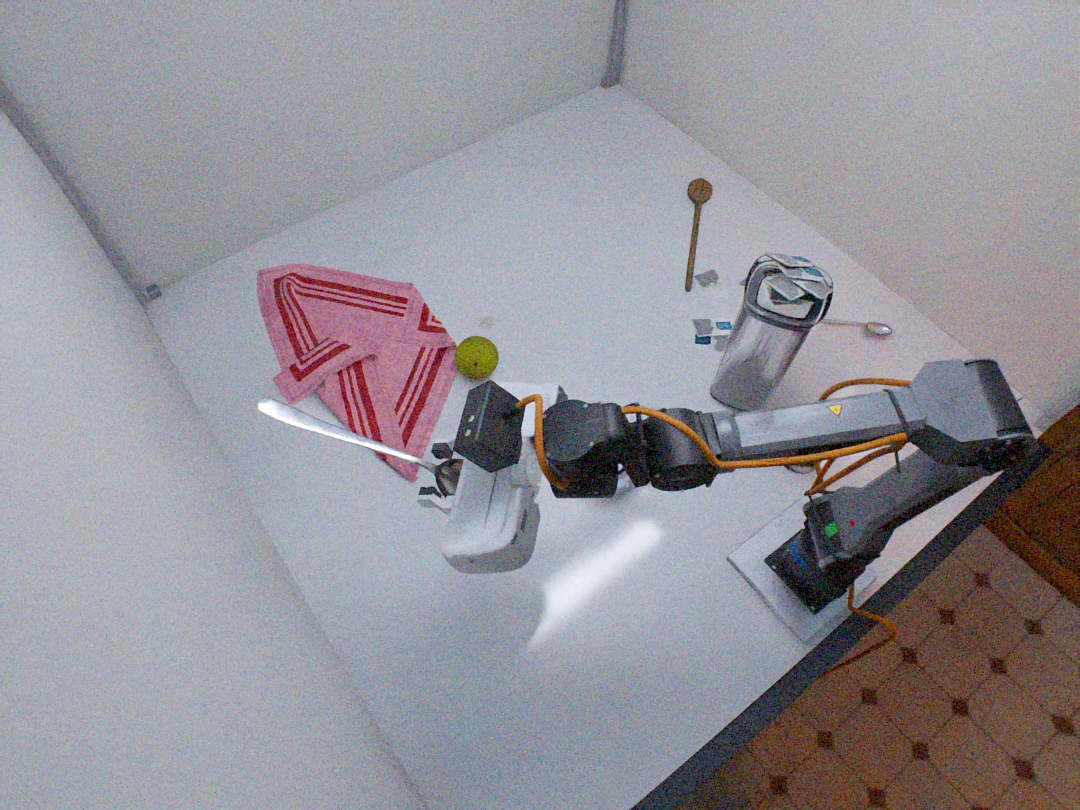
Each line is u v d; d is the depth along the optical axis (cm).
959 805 146.7
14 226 49.1
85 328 53.8
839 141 116.3
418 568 96.3
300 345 115.9
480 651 90.5
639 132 146.2
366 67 117.3
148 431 55.0
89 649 21.2
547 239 129.8
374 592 94.6
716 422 59.4
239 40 101.0
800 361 115.0
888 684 159.9
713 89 133.4
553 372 113.8
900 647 164.4
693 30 129.6
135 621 26.7
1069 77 85.0
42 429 29.4
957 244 107.9
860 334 118.0
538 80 142.9
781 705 87.2
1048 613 168.3
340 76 115.6
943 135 100.6
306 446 106.5
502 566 61.9
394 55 118.9
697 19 127.4
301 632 70.8
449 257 127.4
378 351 115.9
